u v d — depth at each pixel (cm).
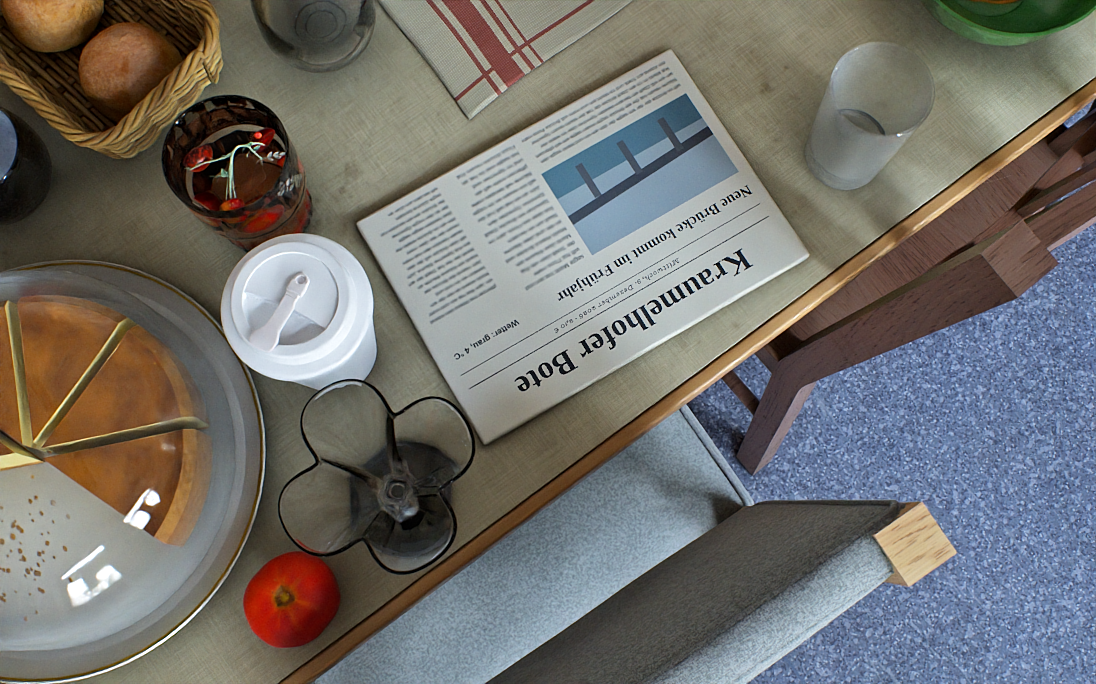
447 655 105.1
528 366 84.1
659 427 109.4
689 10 91.3
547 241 86.3
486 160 87.8
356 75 90.5
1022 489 155.8
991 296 69.7
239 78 90.6
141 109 82.6
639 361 84.9
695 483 108.3
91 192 88.6
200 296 86.5
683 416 110.9
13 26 87.7
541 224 86.6
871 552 64.1
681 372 84.6
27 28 87.3
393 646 105.3
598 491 107.8
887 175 87.9
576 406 84.2
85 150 89.4
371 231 86.7
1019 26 88.8
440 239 86.4
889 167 88.0
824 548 65.5
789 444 157.7
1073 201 68.3
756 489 156.4
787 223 86.3
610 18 91.2
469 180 87.5
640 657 65.2
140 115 82.6
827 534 66.8
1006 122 88.7
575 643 84.6
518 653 105.1
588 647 77.1
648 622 70.5
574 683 67.6
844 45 90.4
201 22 86.4
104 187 88.7
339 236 87.5
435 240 86.4
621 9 91.4
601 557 106.4
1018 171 117.9
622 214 86.7
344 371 76.2
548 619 105.5
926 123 88.8
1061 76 89.5
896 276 115.5
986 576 153.2
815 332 114.4
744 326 85.4
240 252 87.3
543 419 84.0
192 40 90.5
